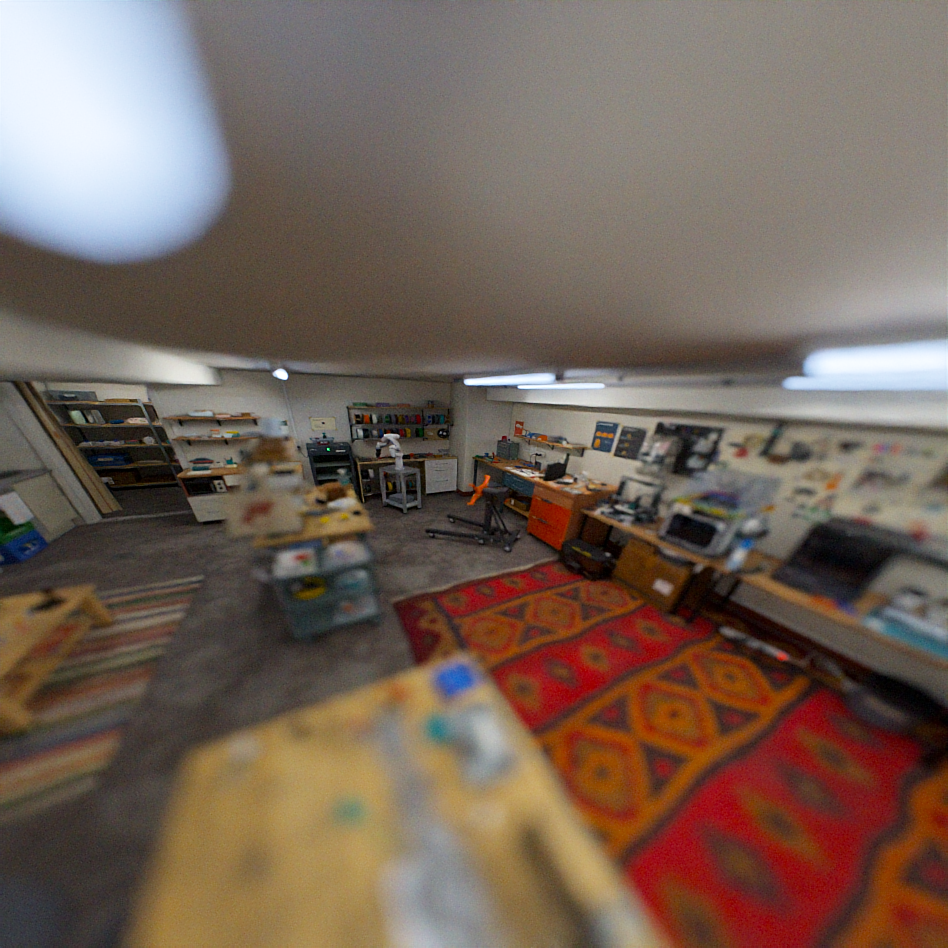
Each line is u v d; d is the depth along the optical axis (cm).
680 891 105.8
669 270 46.6
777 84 19.2
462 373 275.4
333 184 30.2
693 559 218.0
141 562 288.8
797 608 219.0
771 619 232.6
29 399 310.8
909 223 32.8
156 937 59.2
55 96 13.1
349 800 78.3
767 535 226.1
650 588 251.7
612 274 48.9
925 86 19.0
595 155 25.4
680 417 263.0
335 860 69.8
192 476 338.0
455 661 123.4
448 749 92.6
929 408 130.7
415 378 394.1
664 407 226.6
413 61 18.7
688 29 16.6
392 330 99.1
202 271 54.4
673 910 101.8
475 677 116.3
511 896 65.7
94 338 139.0
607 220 34.4
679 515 241.7
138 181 19.0
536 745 148.6
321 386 399.6
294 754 89.8
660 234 36.8
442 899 47.8
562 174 27.6
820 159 24.9
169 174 21.8
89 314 92.8
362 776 85.3
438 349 136.4
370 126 23.4
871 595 180.2
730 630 222.9
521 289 57.2
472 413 447.3
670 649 210.0
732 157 25.0
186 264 51.5
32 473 308.4
